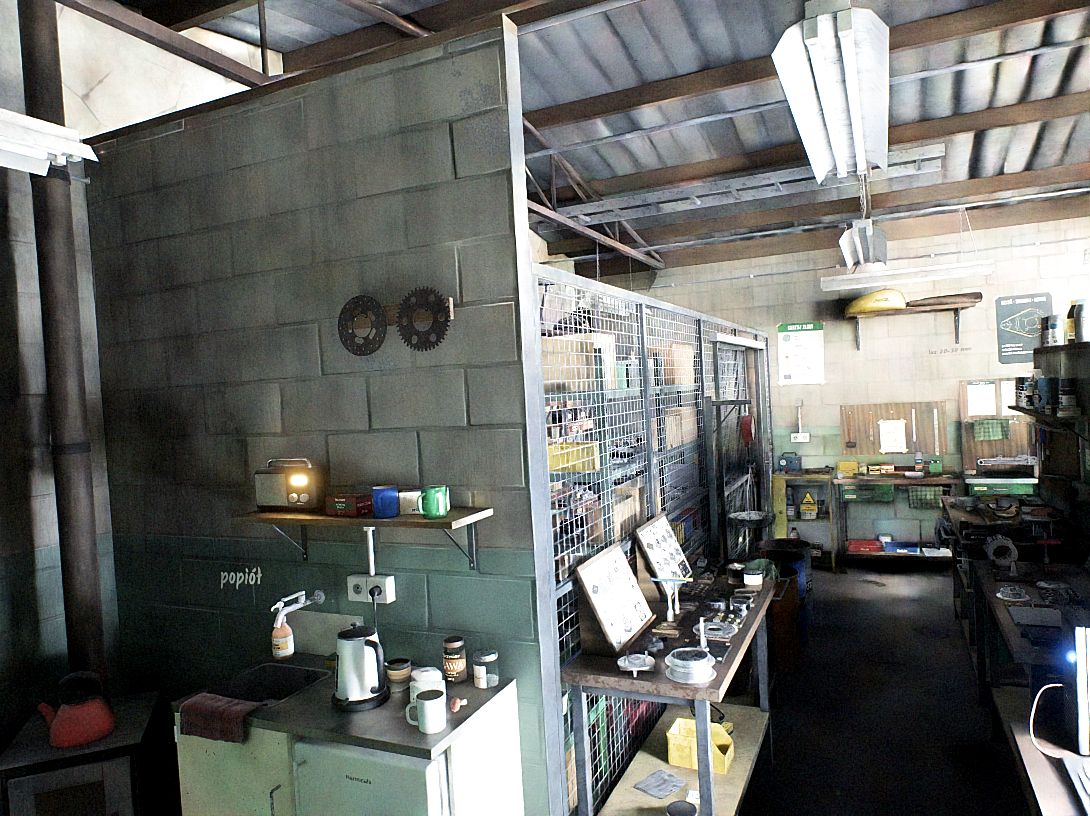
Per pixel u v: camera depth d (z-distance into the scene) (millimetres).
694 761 2966
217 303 2881
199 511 2980
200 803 2352
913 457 6846
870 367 6958
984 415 6576
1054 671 2432
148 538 3113
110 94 3307
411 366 2519
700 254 7595
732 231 7330
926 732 3676
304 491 2516
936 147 4323
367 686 2240
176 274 2965
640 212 5451
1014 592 3015
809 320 7162
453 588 2494
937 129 5033
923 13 4000
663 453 3971
